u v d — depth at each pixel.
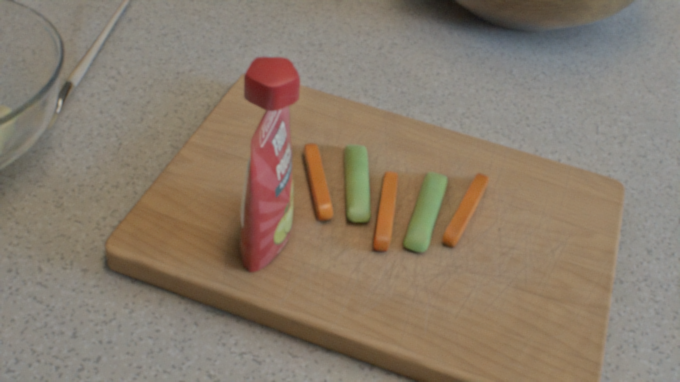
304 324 0.526
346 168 0.628
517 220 0.615
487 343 0.526
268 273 0.552
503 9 0.784
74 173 0.636
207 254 0.559
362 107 0.701
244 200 0.513
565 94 0.785
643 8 0.930
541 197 0.637
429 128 0.688
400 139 0.673
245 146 0.647
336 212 0.602
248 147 0.647
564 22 0.791
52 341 0.520
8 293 0.544
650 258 0.630
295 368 0.523
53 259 0.570
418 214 0.592
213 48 0.783
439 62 0.804
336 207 0.606
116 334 0.529
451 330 0.531
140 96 0.716
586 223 0.620
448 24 0.860
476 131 0.727
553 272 0.579
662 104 0.789
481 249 0.589
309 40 0.810
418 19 0.861
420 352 0.516
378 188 0.626
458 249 0.586
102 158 0.652
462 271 0.571
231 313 0.550
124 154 0.658
